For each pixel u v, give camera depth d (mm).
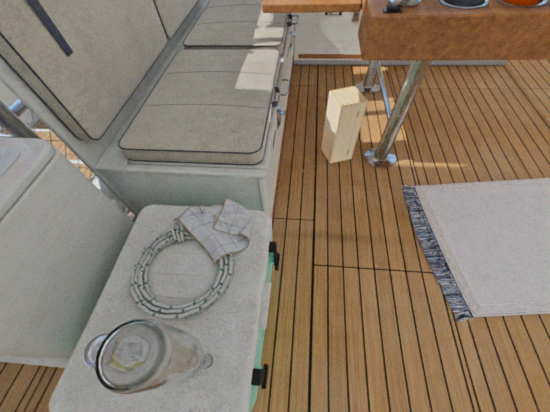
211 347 571
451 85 1695
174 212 782
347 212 1176
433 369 828
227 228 735
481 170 1281
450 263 1012
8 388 847
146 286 637
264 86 961
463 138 1413
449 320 906
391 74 1797
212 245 685
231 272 641
